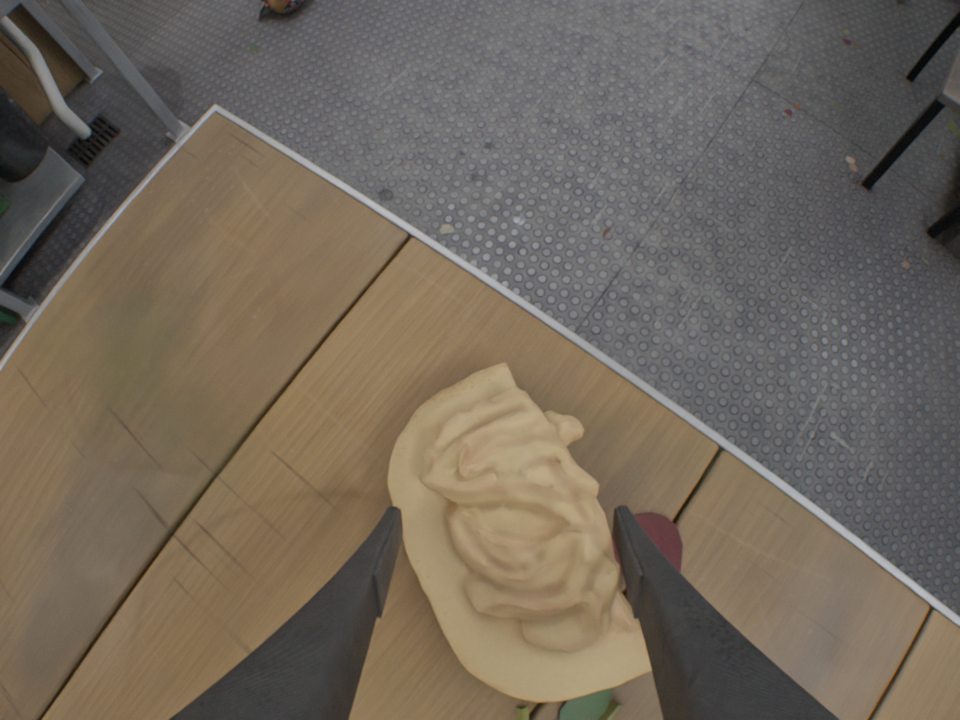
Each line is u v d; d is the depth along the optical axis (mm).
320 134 1386
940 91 853
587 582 165
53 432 256
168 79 1520
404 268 259
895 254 1151
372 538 168
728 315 1154
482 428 180
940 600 934
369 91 1411
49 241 1403
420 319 252
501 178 1296
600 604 162
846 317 1125
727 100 1305
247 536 233
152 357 261
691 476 222
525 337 245
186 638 223
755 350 1128
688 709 99
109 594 231
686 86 1326
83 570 235
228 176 285
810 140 1253
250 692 104
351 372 248
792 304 1146
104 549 237
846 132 1252
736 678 102
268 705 101
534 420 180
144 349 262
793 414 1083
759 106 1293
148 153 1442
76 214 1416
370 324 254
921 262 1138
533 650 180
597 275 1207
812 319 1132
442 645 214
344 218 270
